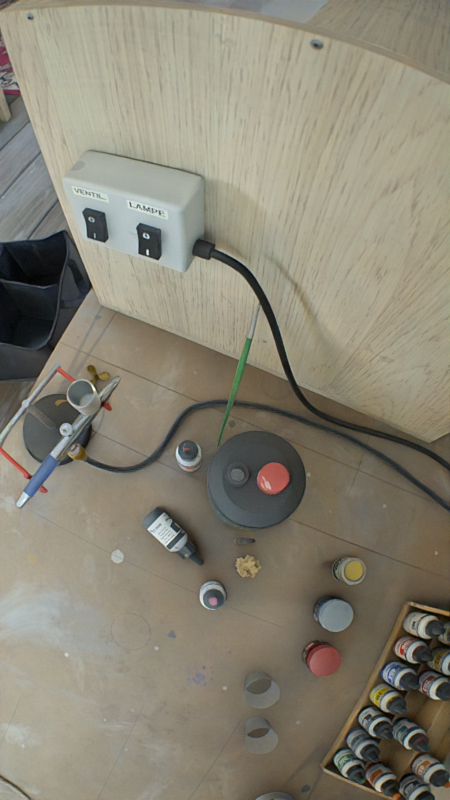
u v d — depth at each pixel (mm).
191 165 264
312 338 406
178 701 405
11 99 1889
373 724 349
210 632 431
